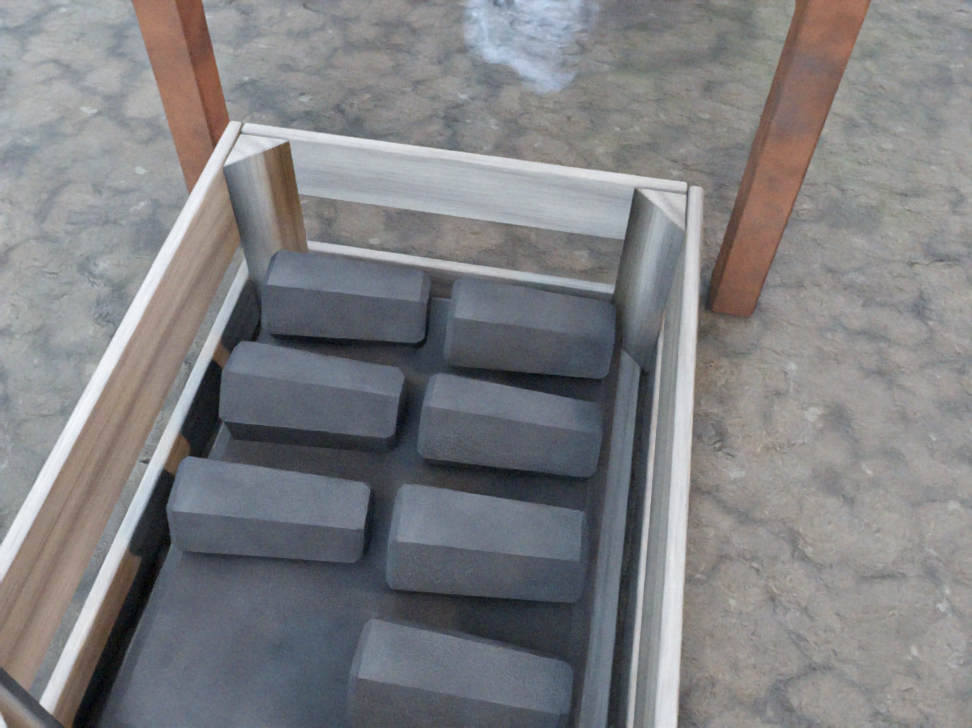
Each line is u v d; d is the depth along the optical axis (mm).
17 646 400
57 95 792
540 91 813
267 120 779
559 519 453
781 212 583
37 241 689
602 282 679
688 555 549
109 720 436
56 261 677
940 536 561
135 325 464
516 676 405
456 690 397
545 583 448
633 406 603
